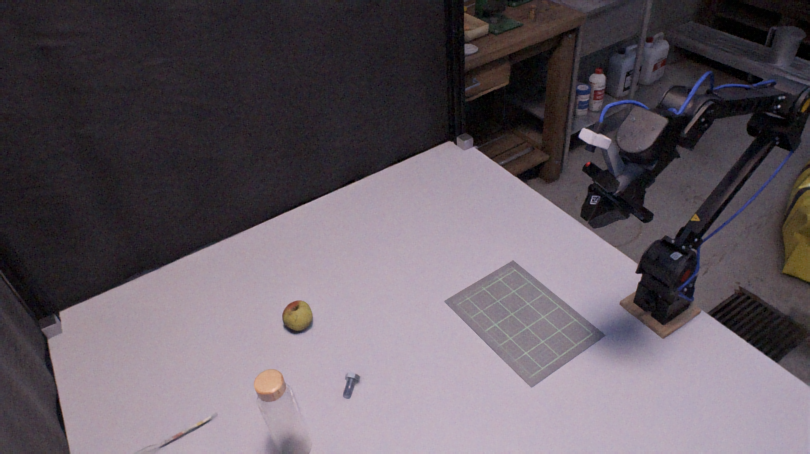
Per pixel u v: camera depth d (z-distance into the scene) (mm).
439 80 1791
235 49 1392
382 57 1634
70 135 1303
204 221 1601
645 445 1108
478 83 2405
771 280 2508
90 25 1203
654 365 1235
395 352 1317
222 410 1243
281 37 1443
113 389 1307
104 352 1388
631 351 1266
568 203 2995
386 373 1278
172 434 1211
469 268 1492
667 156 881
